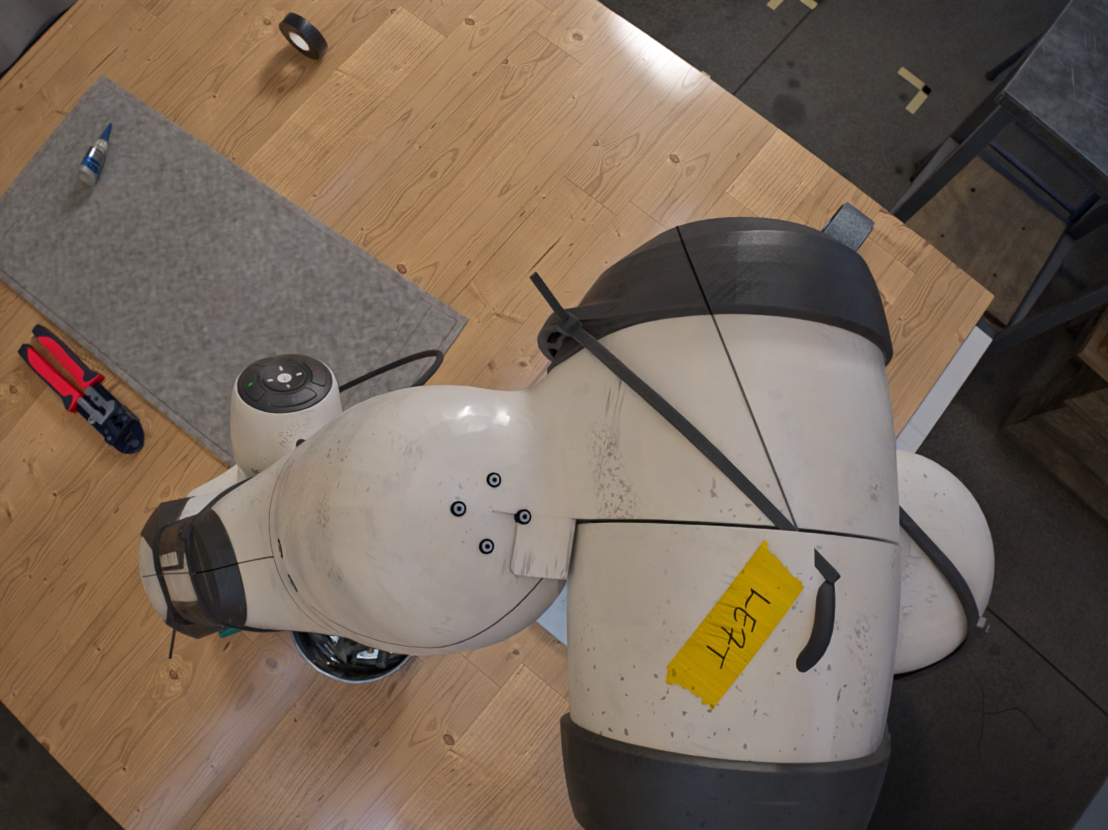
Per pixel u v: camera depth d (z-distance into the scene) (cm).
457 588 24.0
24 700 88.6
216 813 86.6
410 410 25.4
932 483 29.4
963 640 29.4
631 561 22.1
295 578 29.8
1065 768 162.9
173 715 88.5
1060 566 170.6
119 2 104.6
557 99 101.4
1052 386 160.8
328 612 28.2
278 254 97.4
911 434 94.3
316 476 26.7
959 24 194.0
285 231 97.9
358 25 103.4
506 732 88.3
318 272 97.0
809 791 19.8
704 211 98.7
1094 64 104.1
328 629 34.0
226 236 97.9
